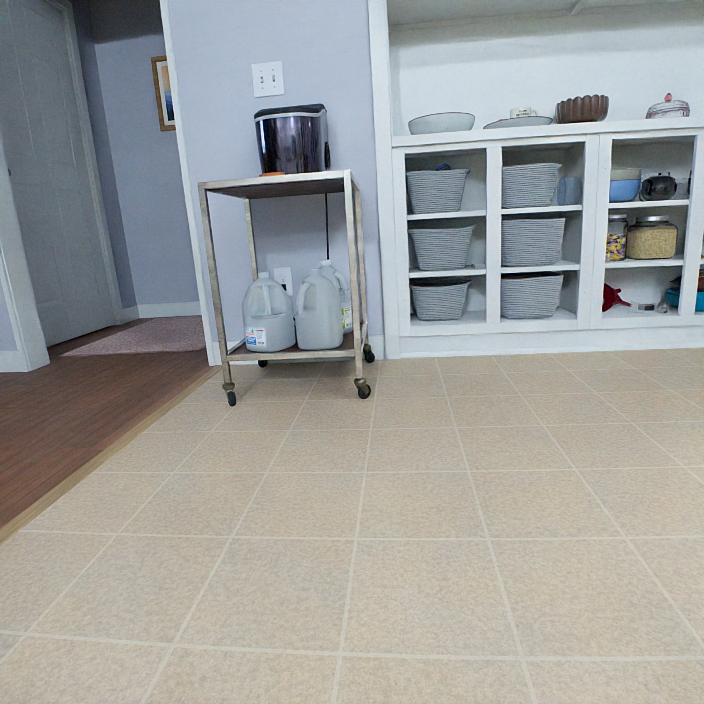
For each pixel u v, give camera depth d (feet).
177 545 2.617
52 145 8.577
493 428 3.882
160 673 1.811
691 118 5.064
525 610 2.012
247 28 5.346
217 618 2.080
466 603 2.078
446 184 5.704
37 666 1.857
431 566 2.331
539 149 6.124
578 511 2.684
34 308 6.936
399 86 6.229
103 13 9.599
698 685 1.599
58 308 8.648
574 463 3.225
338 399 4.815
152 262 10.940
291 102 5.516
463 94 6.177
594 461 3.230
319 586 2.244
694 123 5.074
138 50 9.734
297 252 5.981
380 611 2.068
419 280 6.877
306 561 2.428
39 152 8.237
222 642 1.949
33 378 6.392
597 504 2.735
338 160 5.638
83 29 9.413
